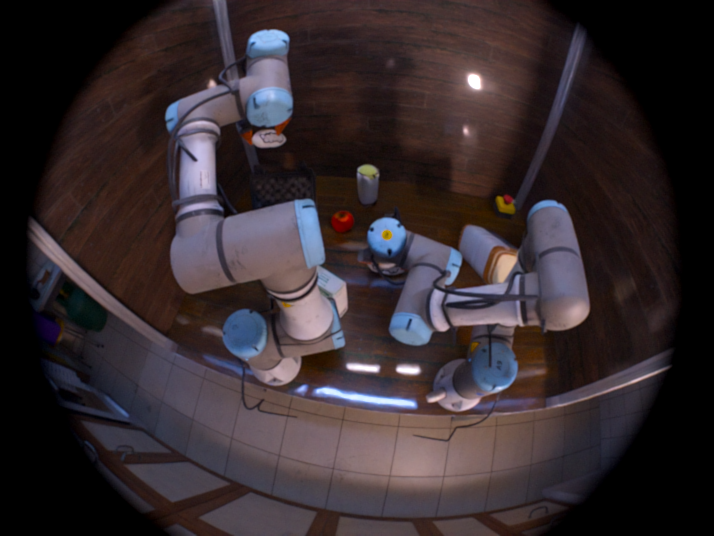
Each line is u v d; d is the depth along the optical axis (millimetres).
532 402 469
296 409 1199
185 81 451
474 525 571
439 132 753
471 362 388
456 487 882
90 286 301
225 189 824
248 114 256
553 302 196
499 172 816
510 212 825
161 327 563
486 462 948
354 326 626
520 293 236
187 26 343
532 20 323
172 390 1181
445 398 473
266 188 692
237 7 413
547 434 969
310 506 783
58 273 830
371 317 639
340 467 1002
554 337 569
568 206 555
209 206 240
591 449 801
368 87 665
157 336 523
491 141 723
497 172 818
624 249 321
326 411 1196
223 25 446
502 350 370
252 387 1077
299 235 236
